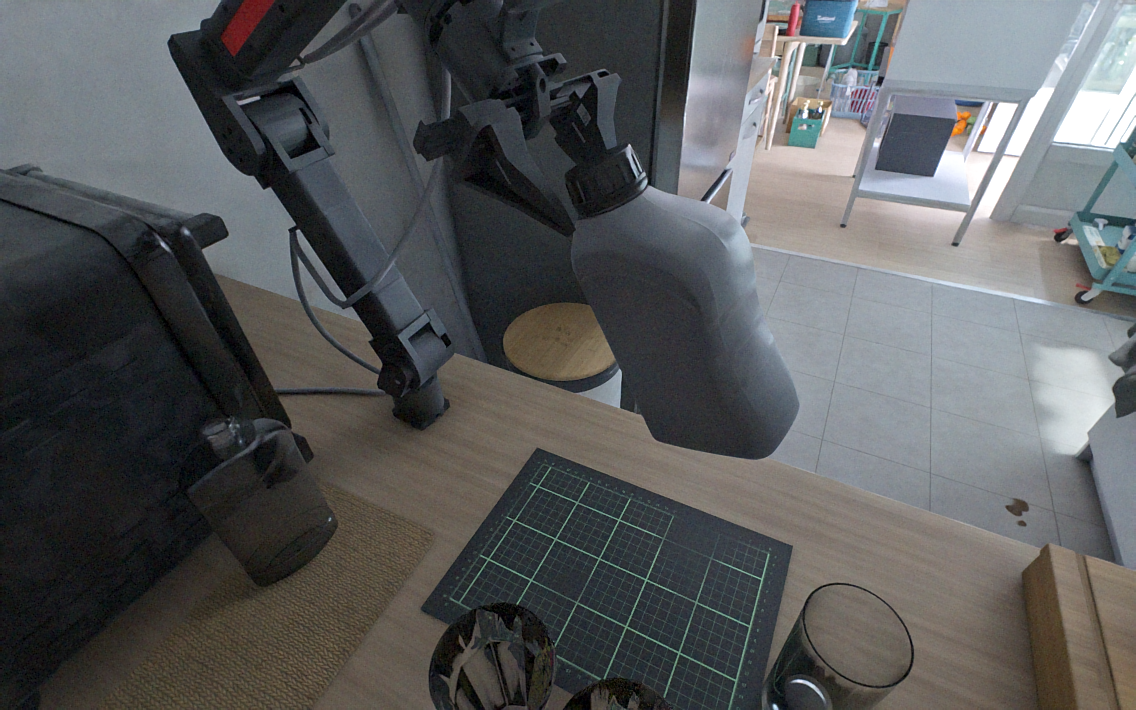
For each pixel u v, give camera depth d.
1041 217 2.953
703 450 0.388
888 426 1.890
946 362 2.144
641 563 0.534
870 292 2.539
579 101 0.370
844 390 2.035
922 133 2.894
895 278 2.628
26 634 0.404
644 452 0.645
